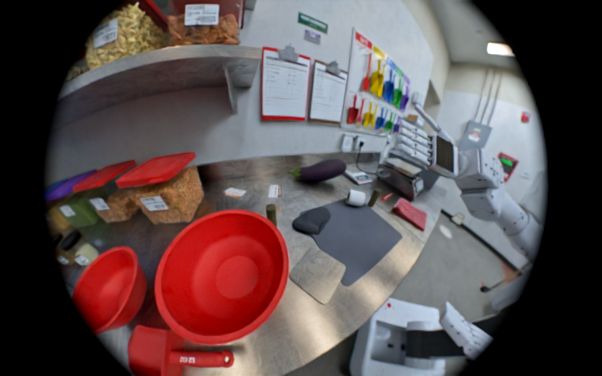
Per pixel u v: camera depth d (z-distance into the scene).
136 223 0.244
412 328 0.221
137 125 0.267
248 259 0.247
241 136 0.506
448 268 0.747
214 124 0.427
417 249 0.268
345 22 0.348
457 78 0.877
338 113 0.619
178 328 0.062
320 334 0.130
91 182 0.120
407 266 0.228
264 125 0.524
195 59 0.137
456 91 0.984
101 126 0.170
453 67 0.850
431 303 0.526
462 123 1.070
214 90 0.359
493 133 0.638
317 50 0.409
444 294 0.541
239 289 0.186
